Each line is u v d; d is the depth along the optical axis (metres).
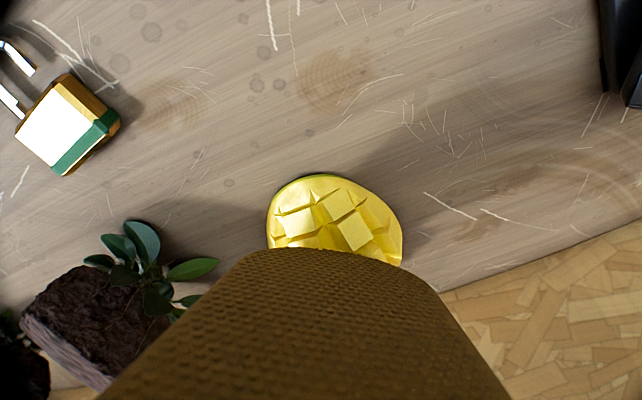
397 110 0.187
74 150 0.160
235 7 0.146
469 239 0.263
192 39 0.152
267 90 0.172
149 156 0.187
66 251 0.227
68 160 0.163
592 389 0.204
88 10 0.137
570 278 0.266
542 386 0.220
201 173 0.199
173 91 0.166
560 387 0.214
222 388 0.069
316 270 0.158
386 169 0.211
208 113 0.176
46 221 0.208
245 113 0.178
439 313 0.130
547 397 0.213
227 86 0.168
